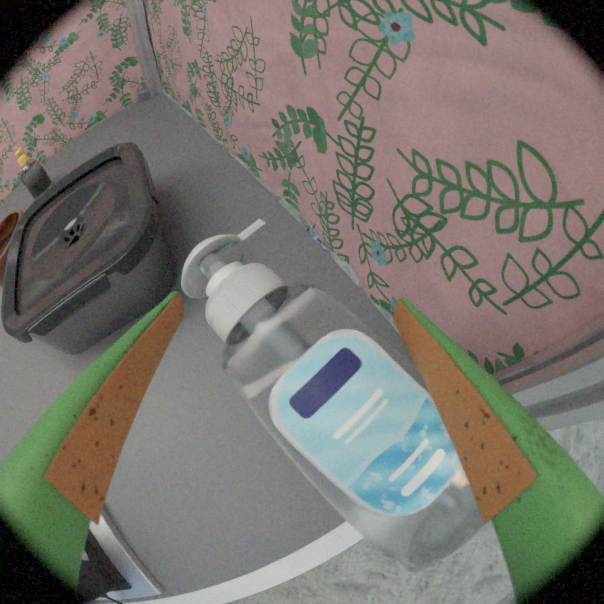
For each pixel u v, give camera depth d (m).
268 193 0.408
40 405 0.255
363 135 0.197
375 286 0.309
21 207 0.445
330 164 0.253
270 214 0.389
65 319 0.215
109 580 0.136
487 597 0.516
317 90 0.204
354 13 0.113
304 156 0.292
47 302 0.201
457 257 0.189
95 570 0.132
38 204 0.273
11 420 0.234
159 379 0.288
